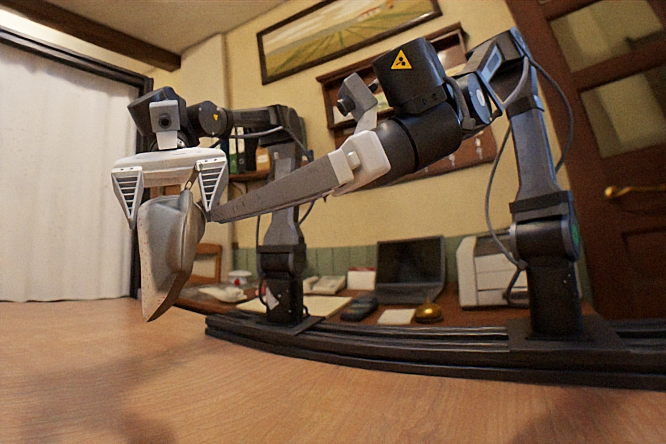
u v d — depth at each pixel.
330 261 1.454
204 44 2.757
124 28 2.654
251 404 0.297
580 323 0.174
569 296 0.192
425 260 1.011
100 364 0.423
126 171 0.372
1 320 0.561
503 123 1.015
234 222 2.029
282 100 2.058
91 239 0.923
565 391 0.141
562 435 0.104
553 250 0.226
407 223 1.228
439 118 0.229
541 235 0.245
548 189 0.264
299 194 0.229
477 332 0.278
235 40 2.559
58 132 0.988
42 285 0.784
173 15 2.470
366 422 0.216
